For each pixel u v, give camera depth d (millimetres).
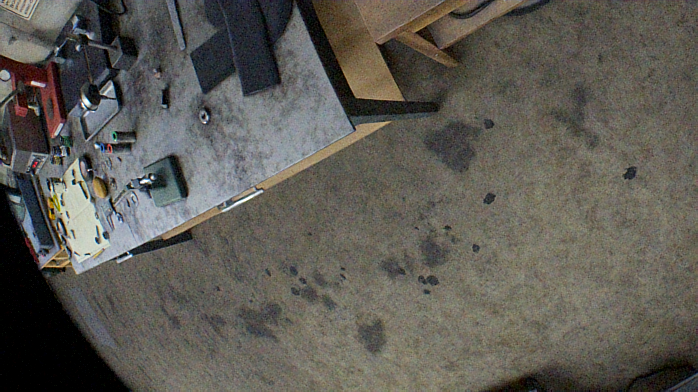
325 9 1403
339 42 1379
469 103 1559
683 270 1416
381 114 894
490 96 1566
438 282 1400
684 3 1653
